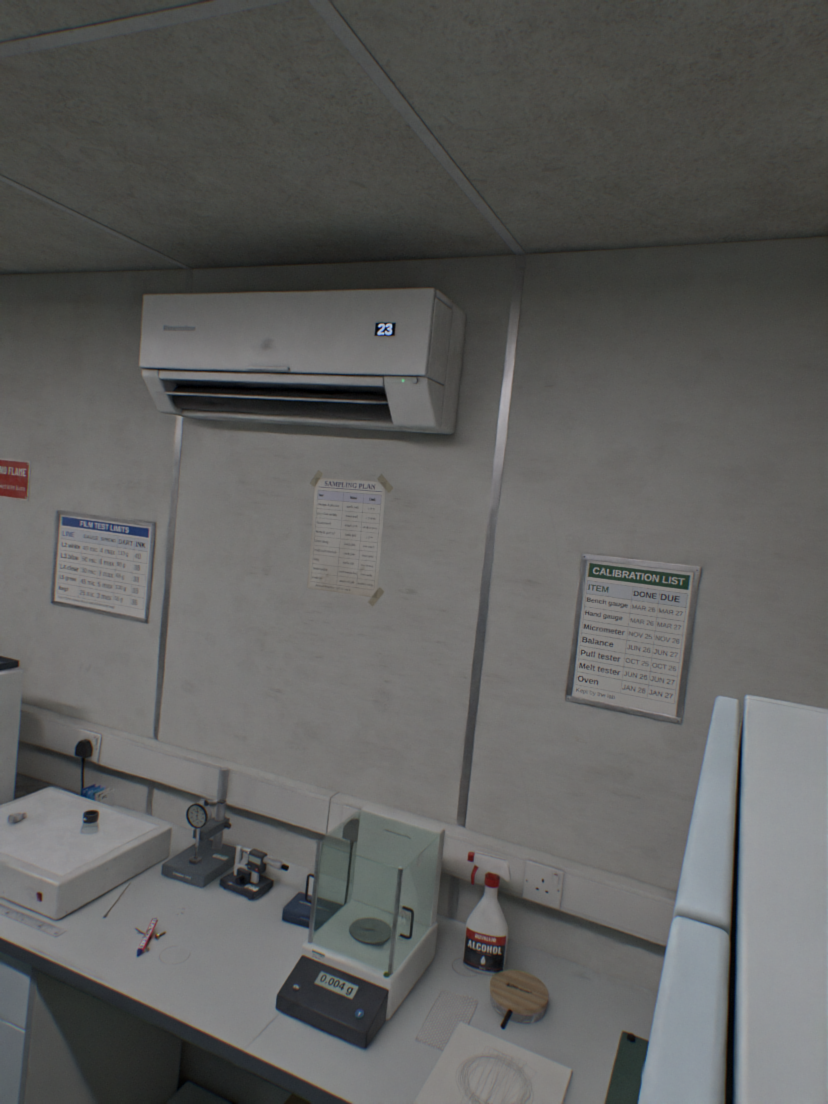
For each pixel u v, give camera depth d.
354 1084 1.305
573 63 0.991
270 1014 1.451
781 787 0.337
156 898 1.802
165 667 2.194
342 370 1.684
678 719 1.600
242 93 1.149
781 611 1.519
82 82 1.173
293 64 1.057
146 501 2.209
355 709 1.934
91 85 1.178
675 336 1.589
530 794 1.745
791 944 0.209
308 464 1.974
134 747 2.183
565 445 1.690
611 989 1.631
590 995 1.604
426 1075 1.340
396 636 1.879
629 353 1.628
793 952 0.206
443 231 1.627
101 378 2.268
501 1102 1.283
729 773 0.360
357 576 1.920
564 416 1.690
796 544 1.505
